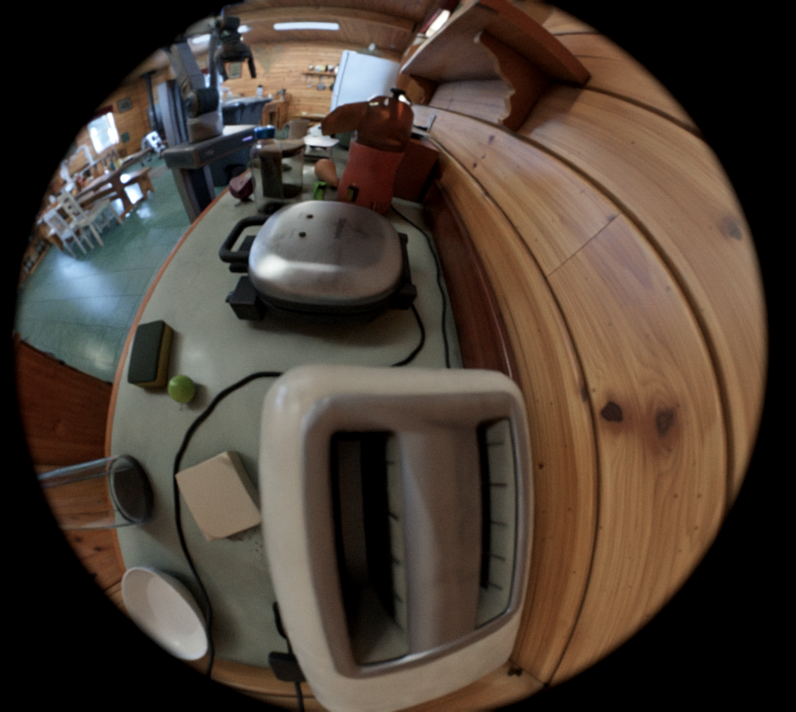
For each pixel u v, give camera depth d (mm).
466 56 118
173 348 198
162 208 1172
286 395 75
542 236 193
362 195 371
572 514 114
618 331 112
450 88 331
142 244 955
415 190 496
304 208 239
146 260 937
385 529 84
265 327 261
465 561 58
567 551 95
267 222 223
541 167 166
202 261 263
